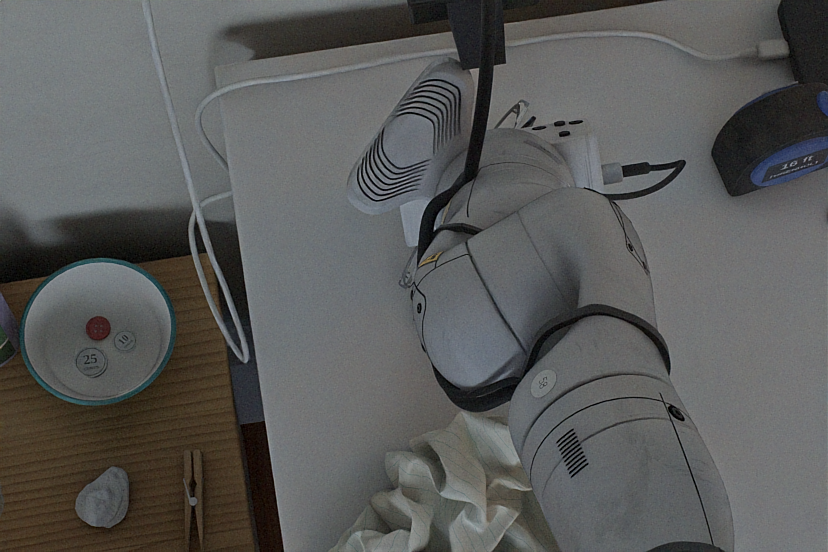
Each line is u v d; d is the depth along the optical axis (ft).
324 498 3.614
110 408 4.696
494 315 2.788
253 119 3.881
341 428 3.661
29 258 4.951
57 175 4.521
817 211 3.817
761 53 3.897
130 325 4.739
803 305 3.750
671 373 3.701
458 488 3.440
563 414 2.577
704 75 3.919
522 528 3.537
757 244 3.793
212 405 4.700
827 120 3.653
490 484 3.523
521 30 3.953
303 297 3.751
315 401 3.679
